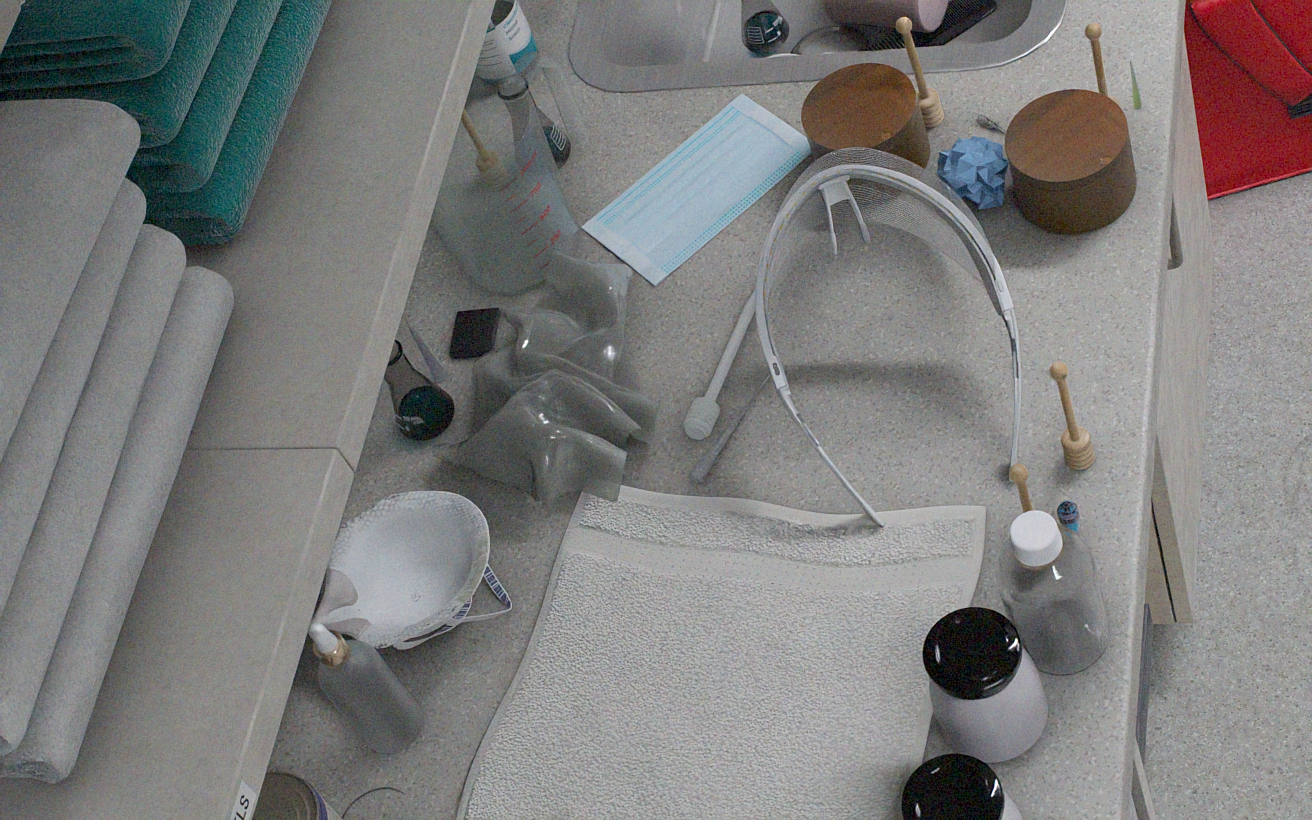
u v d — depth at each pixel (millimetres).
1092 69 1729
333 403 1148
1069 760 1404
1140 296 1593
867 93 1694
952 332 1621
